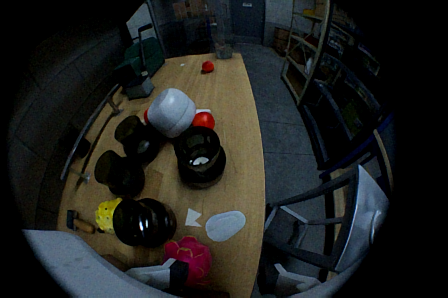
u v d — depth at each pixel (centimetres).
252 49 299.2
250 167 26.0
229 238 19.0
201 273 11.5
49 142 23.6
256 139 29.4
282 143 123.2
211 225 20.7
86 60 33.4
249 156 27.4
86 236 19.5
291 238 71.5
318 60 76.0
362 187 12.3
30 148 14.1
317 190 35.5
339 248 8.9
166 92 26.0
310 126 118.6
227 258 16.8
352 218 10.5
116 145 35.4
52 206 21.1
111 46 45.1
